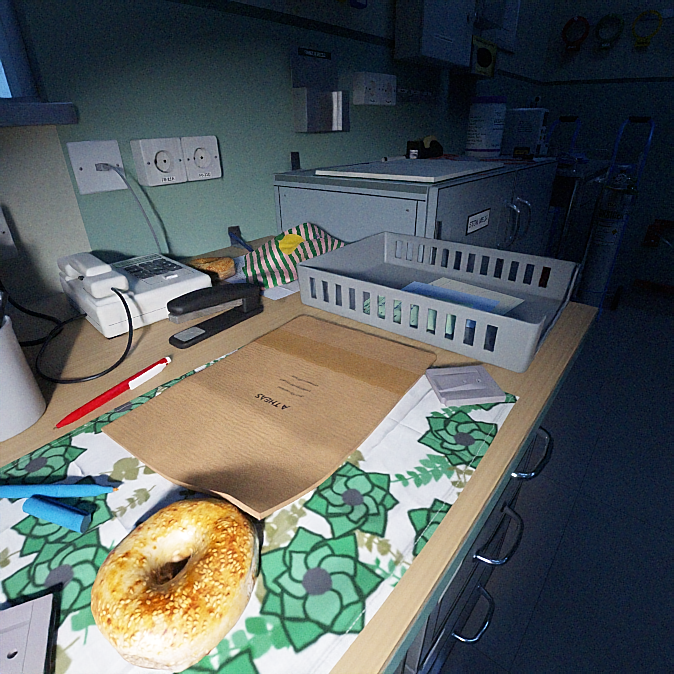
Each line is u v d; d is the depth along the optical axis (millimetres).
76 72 612
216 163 809
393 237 748
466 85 1573
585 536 1041
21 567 243
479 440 340
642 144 2037
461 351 464
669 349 1901
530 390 404
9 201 598
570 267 575
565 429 1420
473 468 312
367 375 424
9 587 231
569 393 1610
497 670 781
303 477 295
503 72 1800
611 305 2382
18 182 599
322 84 993
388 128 1270
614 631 831
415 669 494
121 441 342
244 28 803
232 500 257
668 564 958
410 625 215
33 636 201
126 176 720
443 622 536
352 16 1013
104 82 646
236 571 218
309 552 253
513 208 986
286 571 242
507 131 1461
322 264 632
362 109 1150
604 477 1217
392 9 1118
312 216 927
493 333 508
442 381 406
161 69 708
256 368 443
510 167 1010
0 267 614
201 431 350
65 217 664
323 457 317
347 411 373
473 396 383
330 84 1013
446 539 259
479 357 452
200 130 801
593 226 1878
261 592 231
